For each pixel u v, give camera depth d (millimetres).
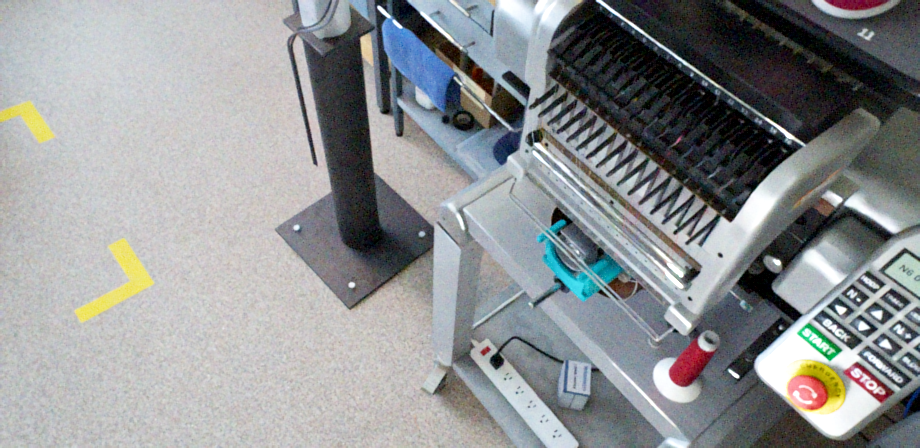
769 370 681
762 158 586
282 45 2635
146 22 2670
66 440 1782
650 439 1616
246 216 2181
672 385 1021
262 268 2076
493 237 1177
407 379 1892
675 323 743
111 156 2298
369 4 2080
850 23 584
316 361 1913
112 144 2327
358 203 1917
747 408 1025
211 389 1861
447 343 1647
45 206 2177
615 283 1023
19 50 2552
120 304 1995
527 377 1688
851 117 588
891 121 738
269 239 2135
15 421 1807
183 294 2018
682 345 1076
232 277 2055
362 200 1913
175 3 2740
